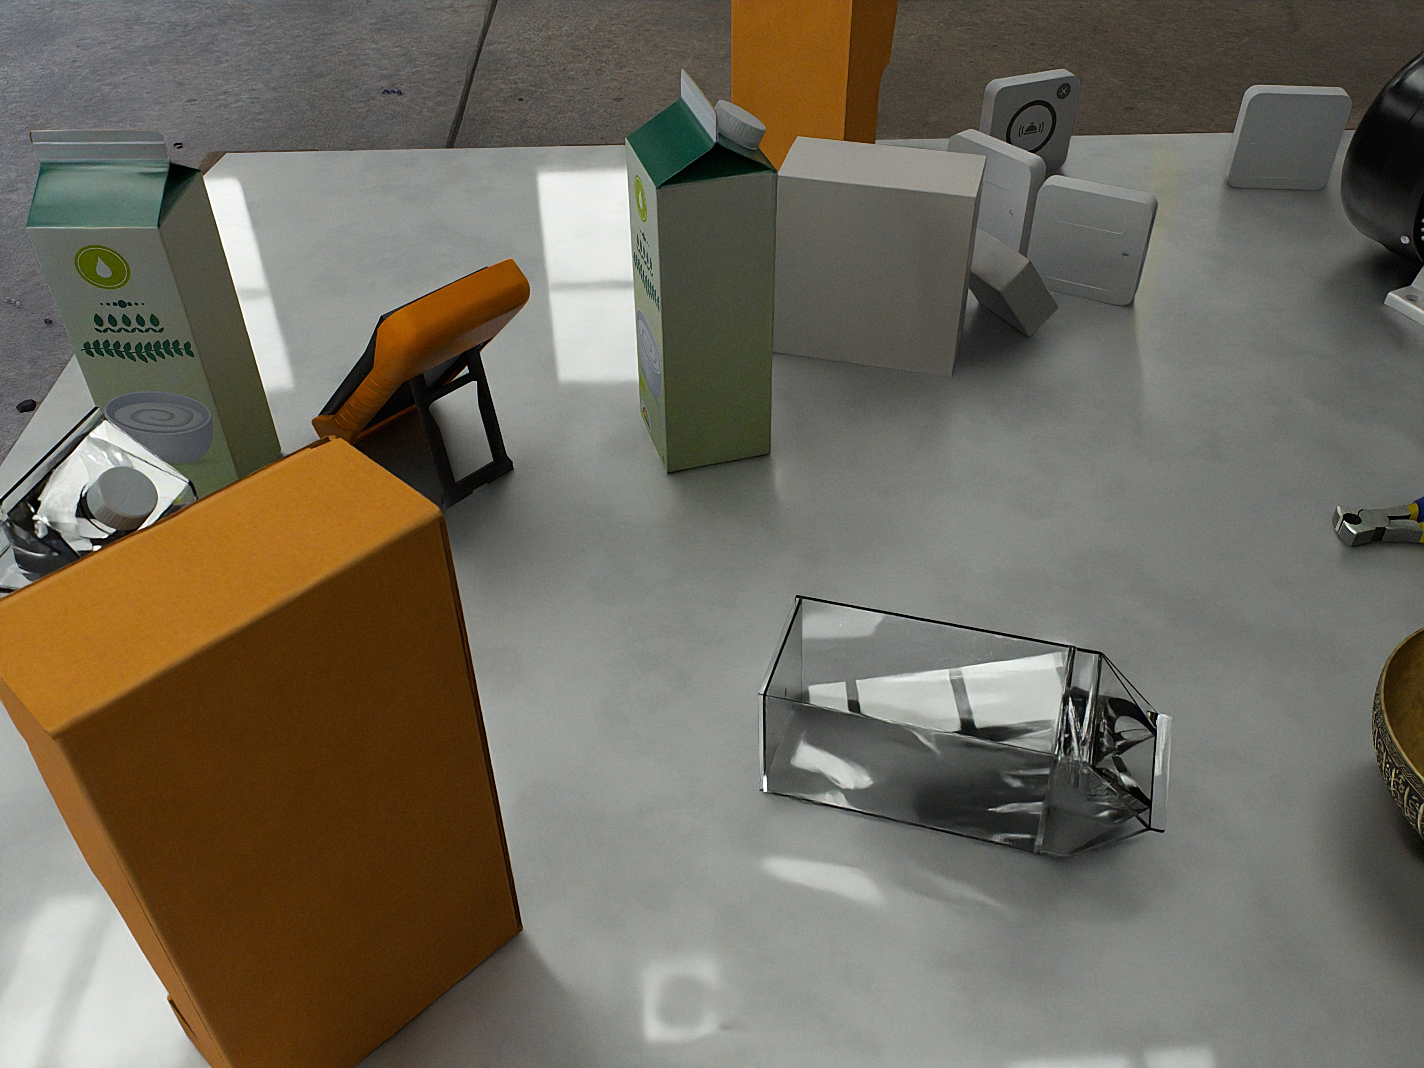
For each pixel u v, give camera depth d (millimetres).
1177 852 603
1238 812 620
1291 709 670
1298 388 897
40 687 356
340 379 916
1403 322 962
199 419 748
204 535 405
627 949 566
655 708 674
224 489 425
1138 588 742
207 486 781
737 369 791
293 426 872
